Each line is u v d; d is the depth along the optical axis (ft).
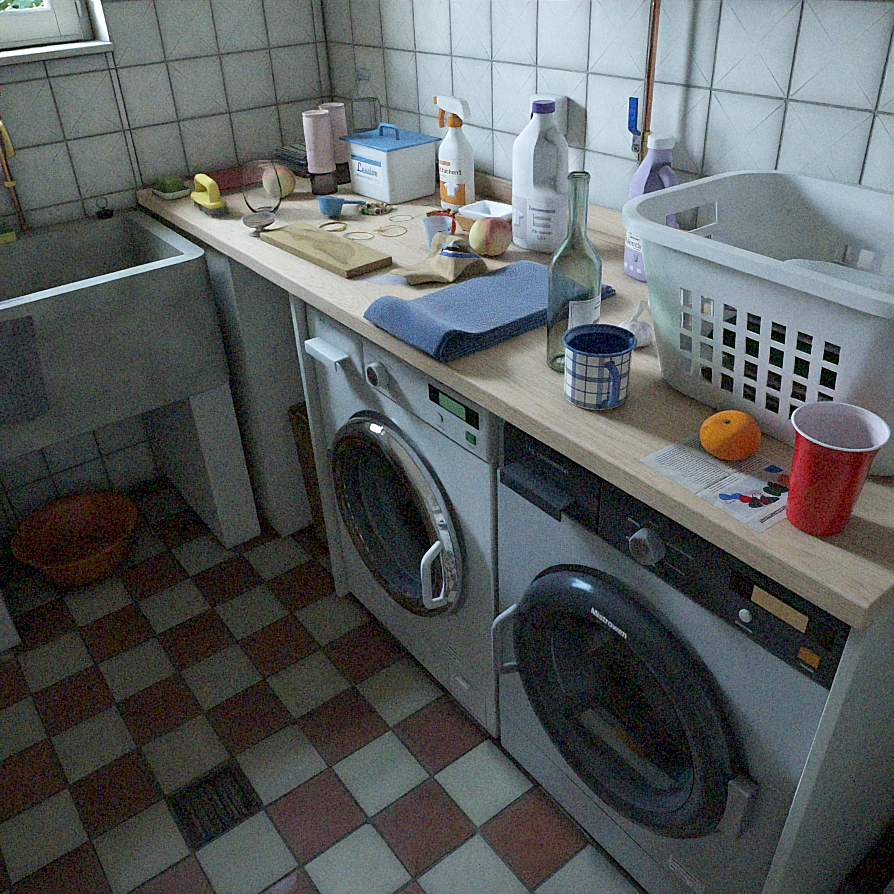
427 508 4.764
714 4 4.376
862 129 3.989
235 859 4.908
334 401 5.627
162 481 8.437
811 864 3.729
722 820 3.581
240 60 7.210
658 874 4.410
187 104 7.089
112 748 5.631
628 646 3.615
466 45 6.089
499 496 4.311
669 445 3.288
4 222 6.580
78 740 5.697
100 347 5.731
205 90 7.134
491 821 5.066
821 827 3.495
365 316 4.397
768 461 3.162
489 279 4.749
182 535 7.653
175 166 7.249
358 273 5.066
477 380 3.830
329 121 6.469
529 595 4.160
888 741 3.626
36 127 6.437
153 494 8.244
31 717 5.885
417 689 5.981
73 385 5.723
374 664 6.204
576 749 4.408
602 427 3.428
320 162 6.551
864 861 4.724
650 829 4.016
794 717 3.126
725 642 3.293
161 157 7.140
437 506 4.759
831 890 4.474
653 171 4.548
